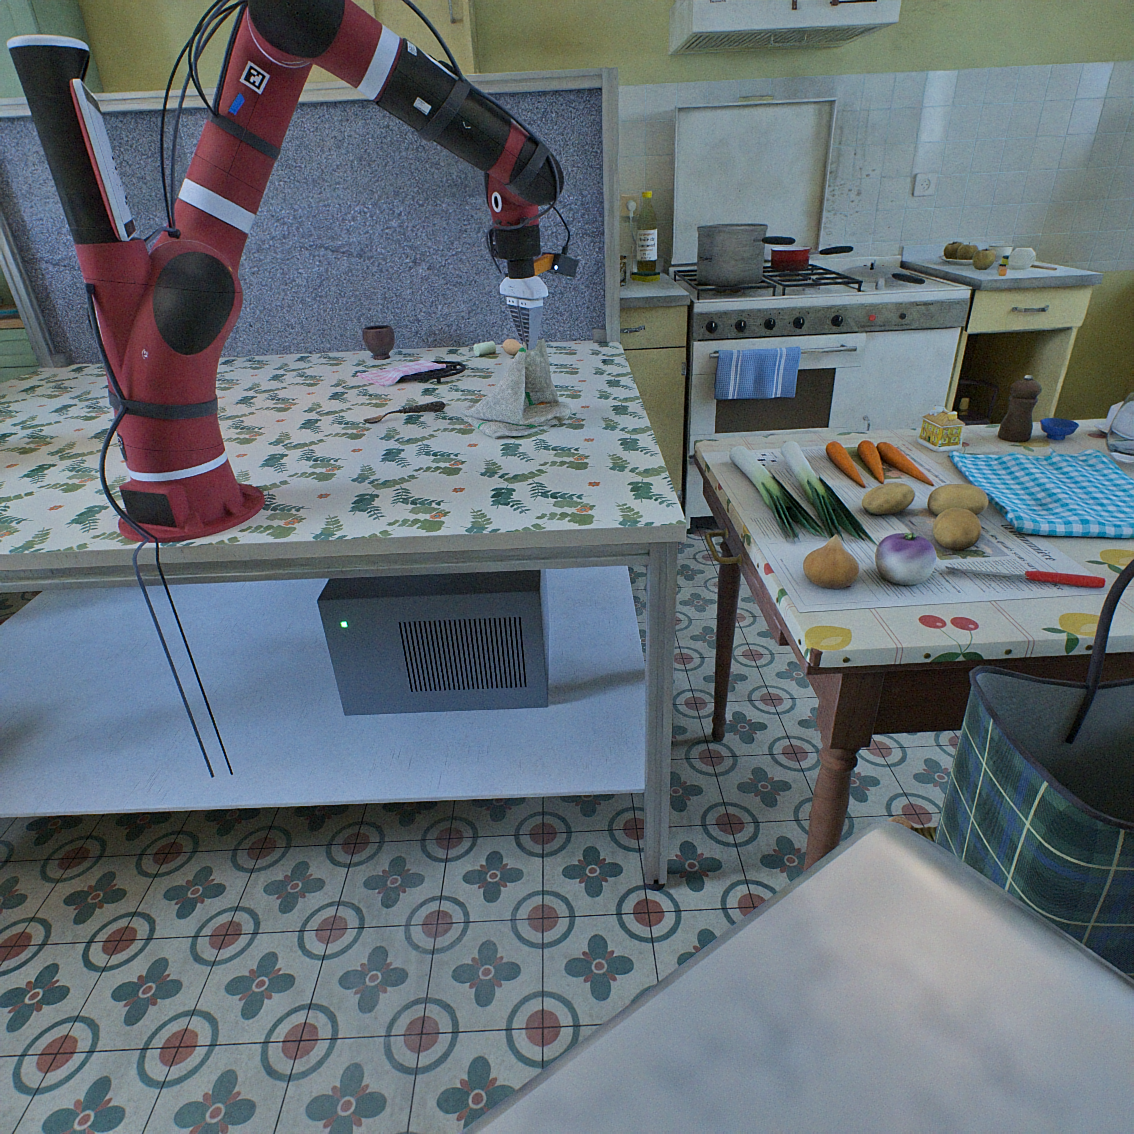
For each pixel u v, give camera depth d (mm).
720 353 2363
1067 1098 232
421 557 1063
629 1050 250
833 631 856
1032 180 2737
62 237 2029
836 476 1270
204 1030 1218
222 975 1302
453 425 1489
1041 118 2641
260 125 1099
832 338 2403
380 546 1042
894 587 935
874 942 281
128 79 2511
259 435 1486
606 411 1529
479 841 1540
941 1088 236
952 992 263
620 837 1533
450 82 1038
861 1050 247
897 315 2374
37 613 2003
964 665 852
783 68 2548
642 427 1424
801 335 2425
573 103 1890
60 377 2045
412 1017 1222
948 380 2498
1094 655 743
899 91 2590
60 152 874
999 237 2828
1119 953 650
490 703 1548
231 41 1041
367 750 1463
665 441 2576
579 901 1403
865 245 2828
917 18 2490
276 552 1045
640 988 1249
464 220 2018
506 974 1281
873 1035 251
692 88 2568
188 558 1049
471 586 1444
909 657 830
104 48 2468
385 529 1059
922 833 962
